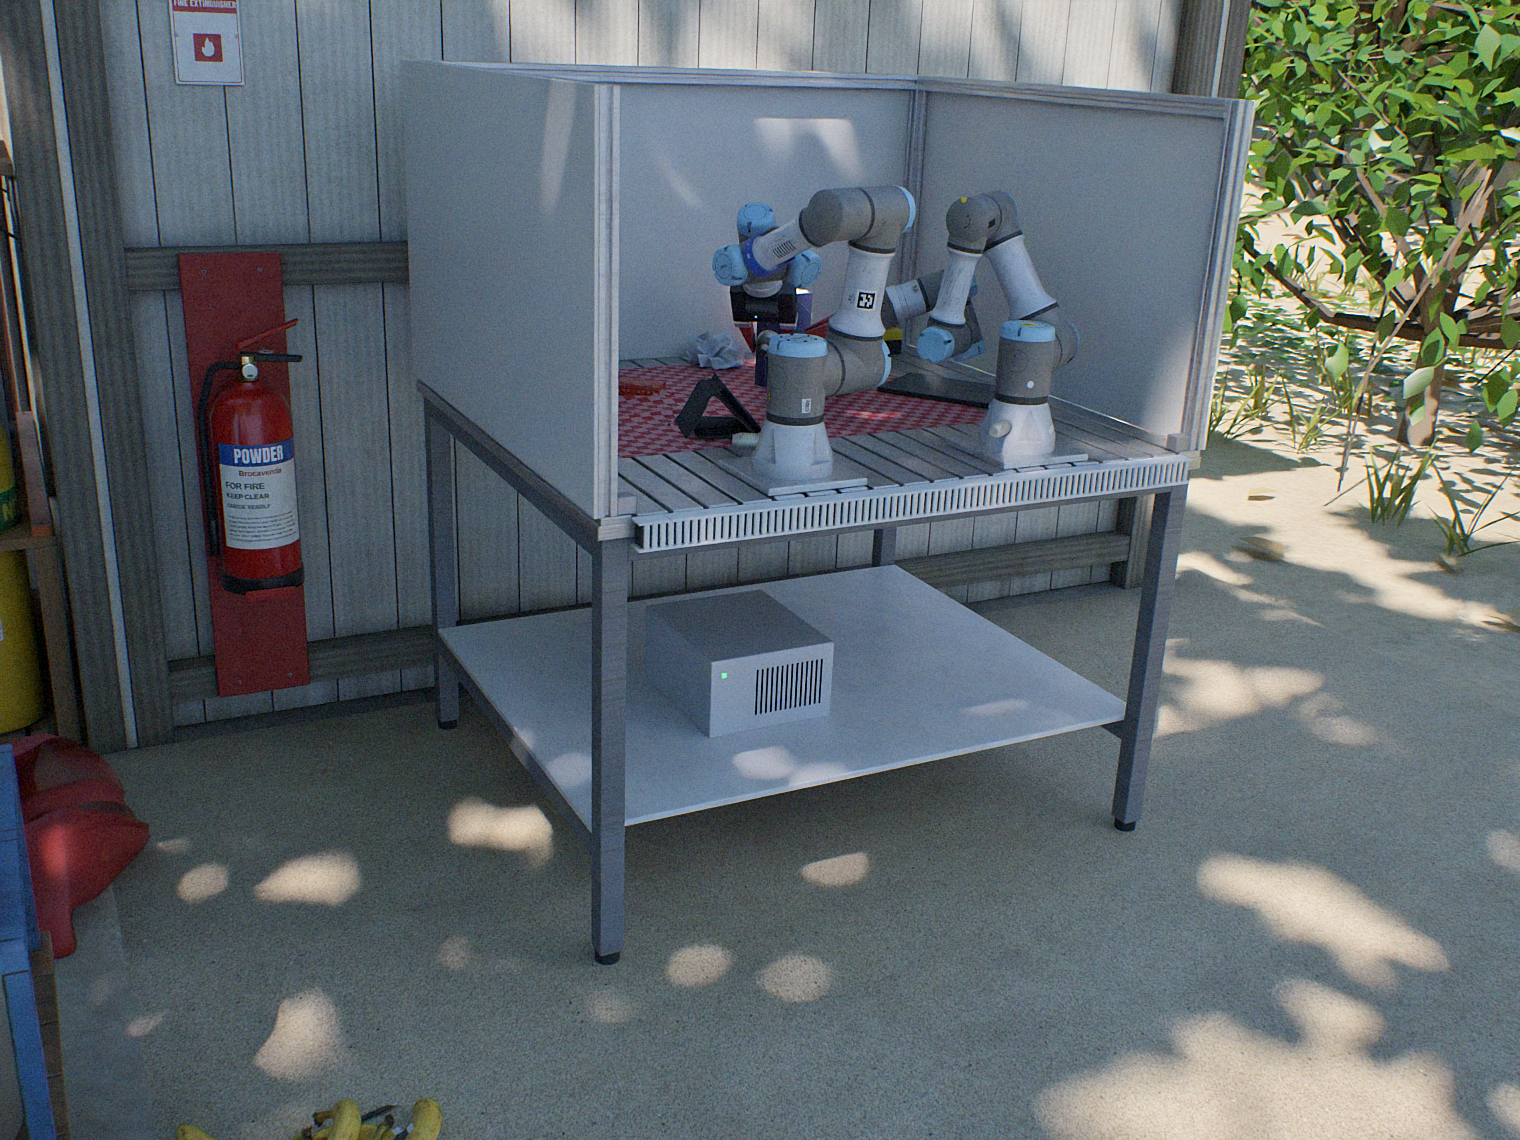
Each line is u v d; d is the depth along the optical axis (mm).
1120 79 3614
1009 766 3059
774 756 2554
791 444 2249
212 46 2688
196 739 3026
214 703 3088
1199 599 4037
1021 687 2869
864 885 2607
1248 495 4997
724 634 2680
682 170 3007
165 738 2995
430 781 2901
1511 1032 2284
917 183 3234
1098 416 2778
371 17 2799
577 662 2898
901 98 3182
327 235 2889
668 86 2937
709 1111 2045
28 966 1508
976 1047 2199
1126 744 2775
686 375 2966
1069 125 2782
